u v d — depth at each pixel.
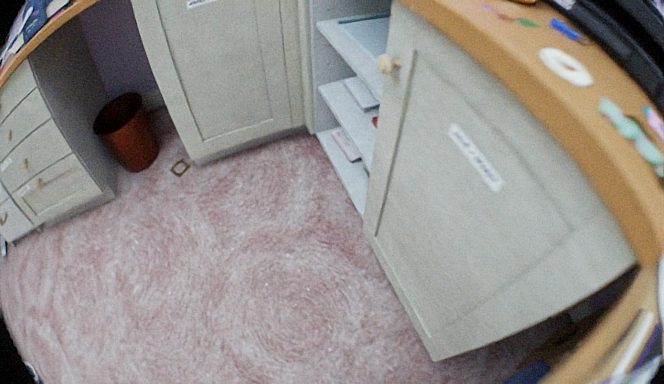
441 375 0.824
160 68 0.812
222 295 0.961
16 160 0.647
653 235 0.140
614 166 0.174
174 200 1.166
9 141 0.572
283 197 1.191
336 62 1.001
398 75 0.501
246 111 1.107
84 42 0.966
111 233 1.058
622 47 0.244
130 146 1.110
